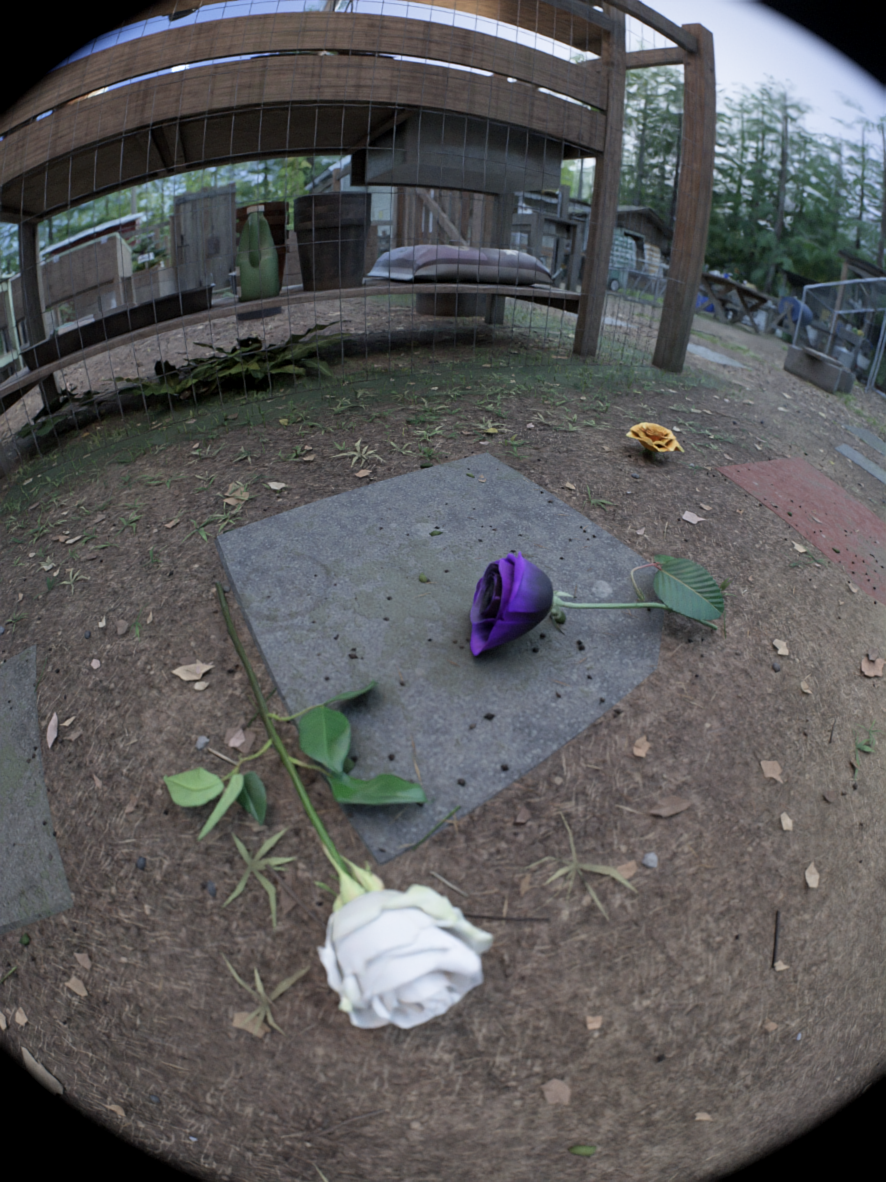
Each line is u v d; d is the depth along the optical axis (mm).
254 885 207
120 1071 70
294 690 318
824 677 344
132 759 255
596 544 482
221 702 305
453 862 234
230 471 578
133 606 371
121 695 294
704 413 941
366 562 434
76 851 187
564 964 183
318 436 667
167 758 262
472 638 361
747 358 2127
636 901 211
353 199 750
